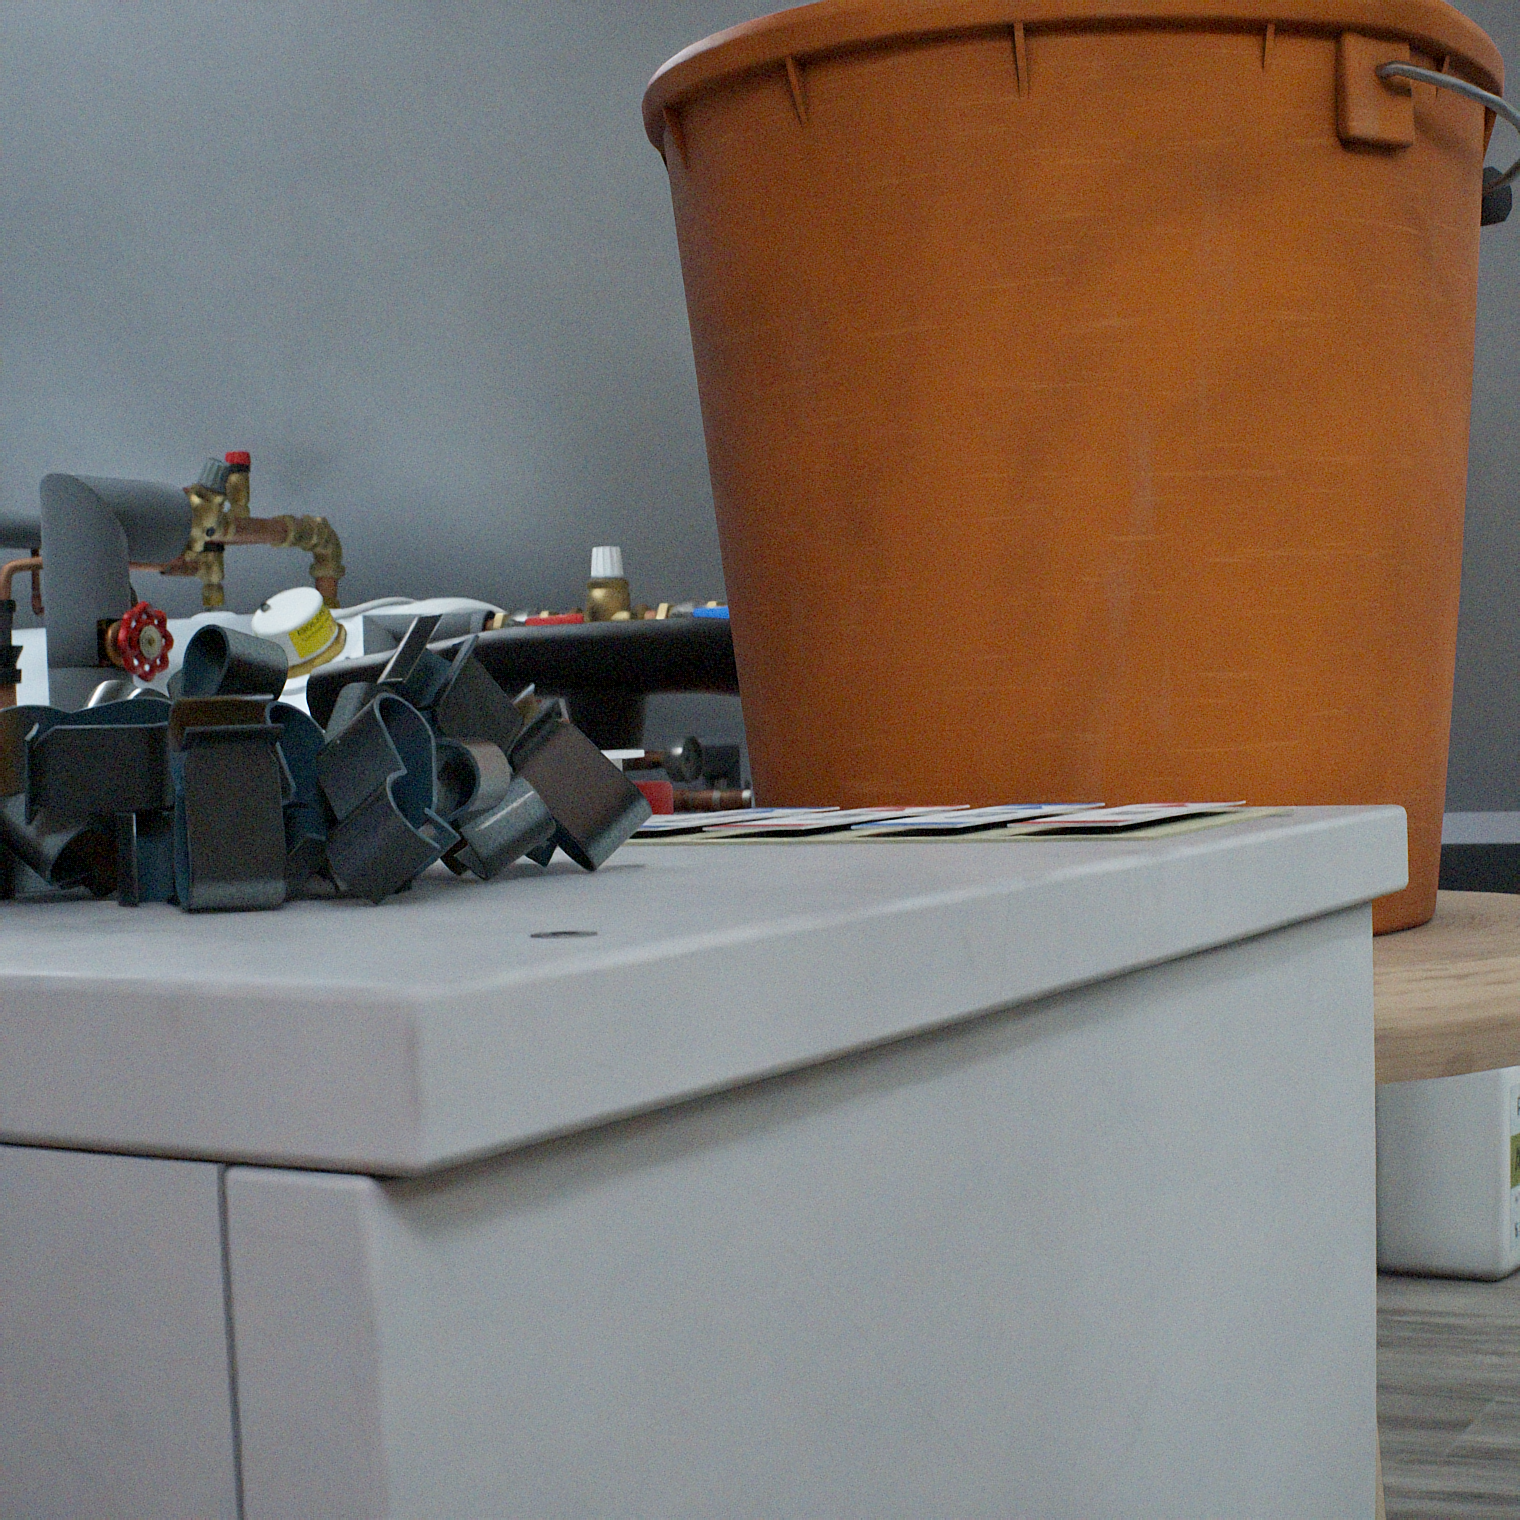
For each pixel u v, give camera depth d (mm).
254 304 3090
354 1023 248
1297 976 506
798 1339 323
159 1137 260
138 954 287
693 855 455
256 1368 255
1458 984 627
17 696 3168
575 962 271
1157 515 658
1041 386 657
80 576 2868
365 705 380
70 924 335
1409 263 675
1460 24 674
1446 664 718
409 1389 253
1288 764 672
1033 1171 389
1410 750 699
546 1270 275
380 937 301
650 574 3294
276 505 3397
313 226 2953
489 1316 265
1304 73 651
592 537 3267
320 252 2985
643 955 282
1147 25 644
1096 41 645
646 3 2559
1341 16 645
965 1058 368
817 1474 327
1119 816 483
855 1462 337
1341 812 532
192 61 2792
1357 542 673
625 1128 289
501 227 2871
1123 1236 422
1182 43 645
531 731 409
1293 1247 503
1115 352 654
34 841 370
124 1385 264
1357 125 651
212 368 3208
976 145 654
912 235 664
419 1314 255
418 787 360
